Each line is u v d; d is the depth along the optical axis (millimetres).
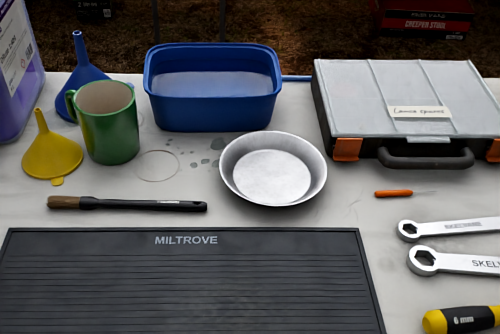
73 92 677
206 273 568
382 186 683
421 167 679
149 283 556
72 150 688
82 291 546
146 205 628
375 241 614
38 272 562
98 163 697
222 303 541
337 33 2473
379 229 628
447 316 510
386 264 590
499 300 560
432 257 588
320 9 2625
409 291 565
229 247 595
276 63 772
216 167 698
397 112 716
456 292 566
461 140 699
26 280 554
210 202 651
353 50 2362
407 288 567
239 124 742
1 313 524
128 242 596
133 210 636
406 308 549
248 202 653
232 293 550
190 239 602
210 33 2436
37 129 745
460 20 2381
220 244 598
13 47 696
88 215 628
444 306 552
